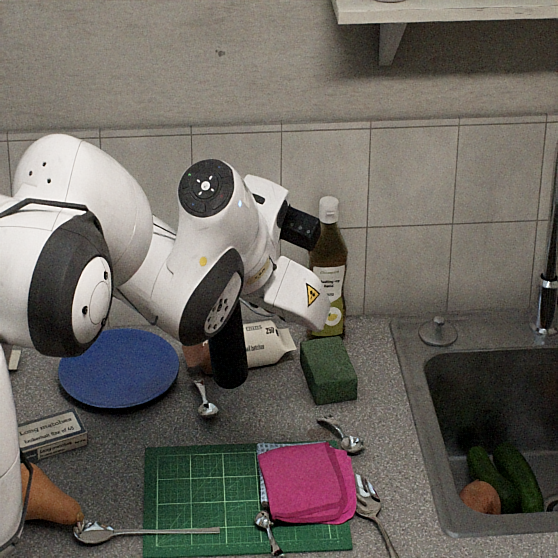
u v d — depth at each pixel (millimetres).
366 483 2052
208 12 2194
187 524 1994
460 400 2380
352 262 2388
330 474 2032
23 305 1265
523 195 2367
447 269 2411
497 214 2377
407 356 2329
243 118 2272
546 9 2083
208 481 2069
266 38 2220
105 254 1298
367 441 2153
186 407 2216
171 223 2326
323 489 2011
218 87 2246
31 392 2242
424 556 1952
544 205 2378
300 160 2302
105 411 2205
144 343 2331
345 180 2324
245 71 2239
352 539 1978
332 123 2280
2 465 1292
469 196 2358
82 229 1291
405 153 2314
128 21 2188
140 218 1446
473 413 2391
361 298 2419
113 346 2329
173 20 2194
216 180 1643
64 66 2208
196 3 2186
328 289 2314
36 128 2245
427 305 2437
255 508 2023
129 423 2182
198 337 1668
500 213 2377
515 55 2272
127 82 2228
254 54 2229
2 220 1289
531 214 2383
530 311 2438
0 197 1318
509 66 2279
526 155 2337
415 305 2434
